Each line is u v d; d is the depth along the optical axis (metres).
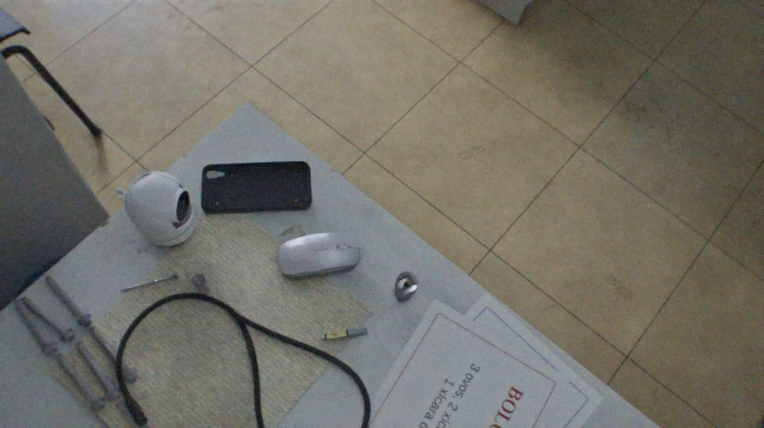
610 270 1.847
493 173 1.946
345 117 1.989
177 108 1.964
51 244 1.391
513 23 2.178
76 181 1.322
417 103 2.026
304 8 2.146
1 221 1.219
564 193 1.935
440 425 0.866
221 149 1.010
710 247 1.897
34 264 1.389
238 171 0.993
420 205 1.888
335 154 1.936
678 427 1.683
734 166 2.015
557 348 0.920
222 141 1.015
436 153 1.960
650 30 2.211
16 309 0.890
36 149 1.171
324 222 0.972
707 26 2.238
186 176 0.987
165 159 1.893
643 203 1.940
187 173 0.990
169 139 1.920
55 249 1.414
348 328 0.907
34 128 1.134
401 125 1.991
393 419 0.865
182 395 0.857
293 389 0.869
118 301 0.905
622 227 1.904
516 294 1.800
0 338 0.873
